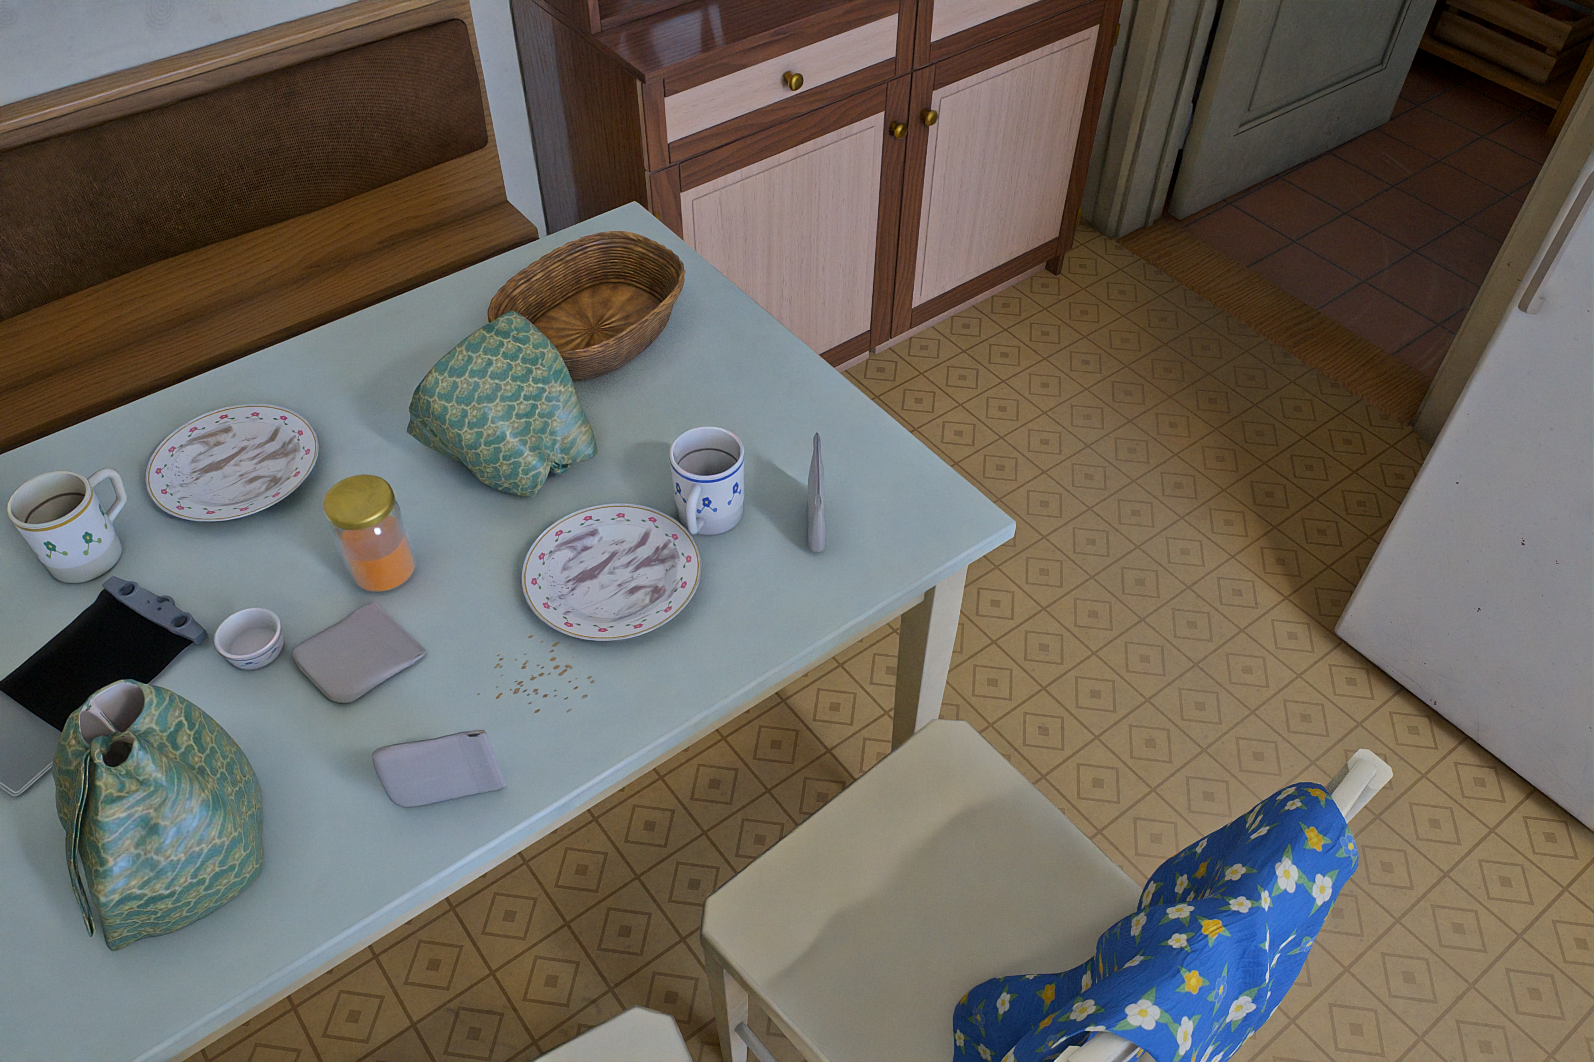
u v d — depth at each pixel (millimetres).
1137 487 2482
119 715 1101
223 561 1354
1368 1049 1755
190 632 1271
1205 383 2690
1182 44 2707
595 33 1922
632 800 2009
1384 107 3323
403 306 1650
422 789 1131
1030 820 1476
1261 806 1072
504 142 2272
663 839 1964
